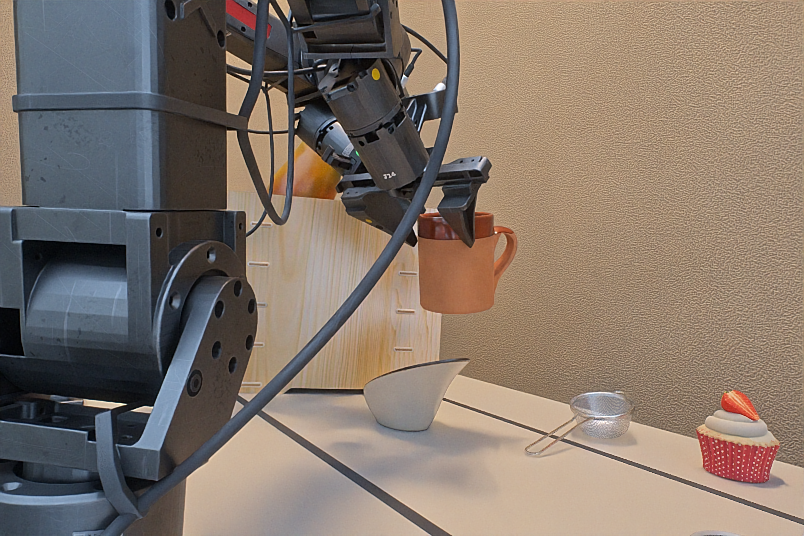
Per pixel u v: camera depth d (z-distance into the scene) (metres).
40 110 0.167
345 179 0.558
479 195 1.251
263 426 0.586
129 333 0.164
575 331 1.014
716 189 0.824
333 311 0.761
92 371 0.170
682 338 0.851
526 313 1.114
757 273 0.771
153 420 0.156
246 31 0.590
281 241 0.748
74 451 0.156
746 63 0.800
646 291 0.905
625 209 0.946
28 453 0.158
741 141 0.799
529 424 0.663
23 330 0.171
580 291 1.011
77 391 0.179
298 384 0.751
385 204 0.559
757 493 0.474
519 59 1.175
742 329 0.782
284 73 0.441
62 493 0.150
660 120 0.904
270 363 0.743
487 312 1.206
